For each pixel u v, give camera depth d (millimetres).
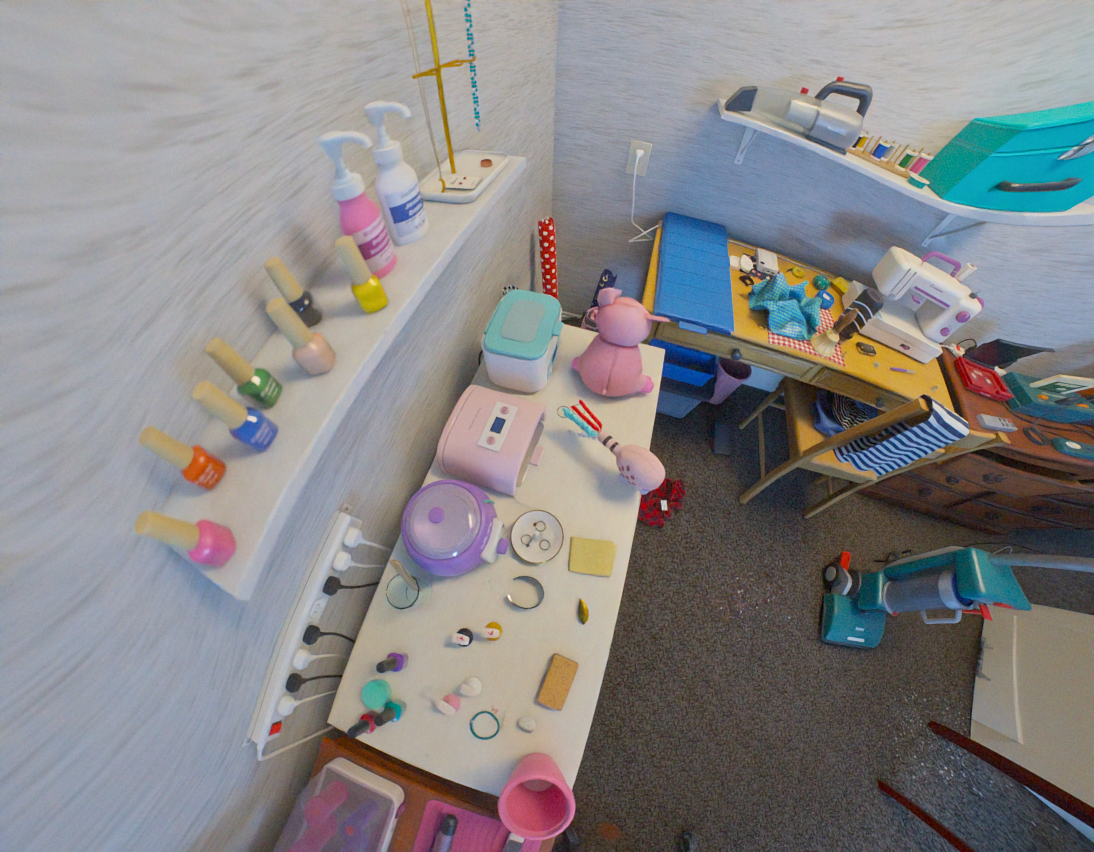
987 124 543
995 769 925
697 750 1003
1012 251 734
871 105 603
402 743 456
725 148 871
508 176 483
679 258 987
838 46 548
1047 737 887
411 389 655
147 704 228
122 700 212
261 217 261
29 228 137
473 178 456
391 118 364
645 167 1004
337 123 291
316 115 260
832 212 900
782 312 857
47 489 157
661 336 1000
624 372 691
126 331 174
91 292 154
